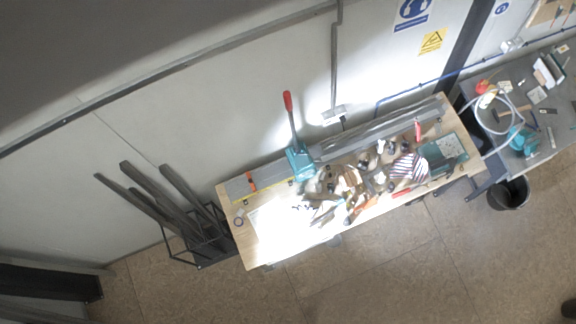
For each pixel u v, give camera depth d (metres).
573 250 2.911
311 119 2.282
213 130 1.955
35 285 2.334
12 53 0.124
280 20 1.401
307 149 2.335
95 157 1.726
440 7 1.714
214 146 2.111
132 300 3.124
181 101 1.631
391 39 1.823
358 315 2.949
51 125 1.361
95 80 0.137
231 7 0.137
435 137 2.448
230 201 2.381
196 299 3.090
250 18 1.349
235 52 1.488
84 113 1.392
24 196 1.738
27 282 2.261
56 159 1.601
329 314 2.971
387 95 2.389
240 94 1.764
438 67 2.301
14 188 1.639
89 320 2.821
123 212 2.398
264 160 2.552
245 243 2.345
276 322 2.986
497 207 2.976
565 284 2.833
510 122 2.403
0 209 1.736
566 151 3.187
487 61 2.503
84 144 1.601
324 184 2.416
